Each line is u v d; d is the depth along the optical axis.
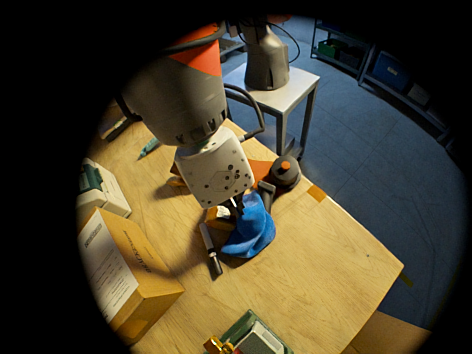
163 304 0.323
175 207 0.451
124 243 0.312
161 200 0.459
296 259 0.401
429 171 1.504
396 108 1.808
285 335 0.347
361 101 1.828
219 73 0.151
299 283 0.384
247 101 0.770
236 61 2.175
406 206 1.384
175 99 0.130
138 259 0.320
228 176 0.251
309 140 1.621
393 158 1.550
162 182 0.478
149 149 0.503
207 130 0.172
